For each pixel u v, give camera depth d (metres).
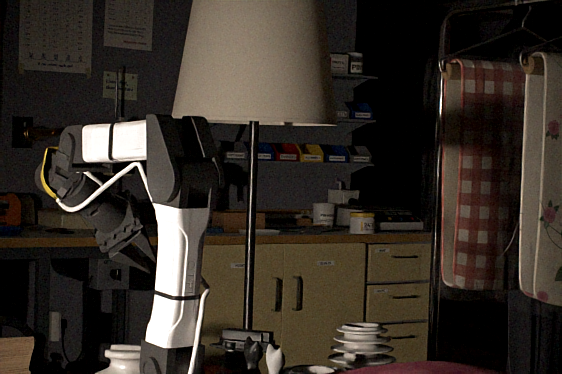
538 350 5.844
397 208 4.934
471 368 1.839
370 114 5.148
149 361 1.631
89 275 4.124
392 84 10.914
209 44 2.547
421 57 10.552
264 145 4.960
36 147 4.563
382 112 10.951
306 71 2.548
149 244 1.881
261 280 4.388
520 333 5.745
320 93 2.575
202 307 1.639
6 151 4.502
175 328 1.622
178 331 1.626
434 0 8.558
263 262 4.388
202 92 2.539
